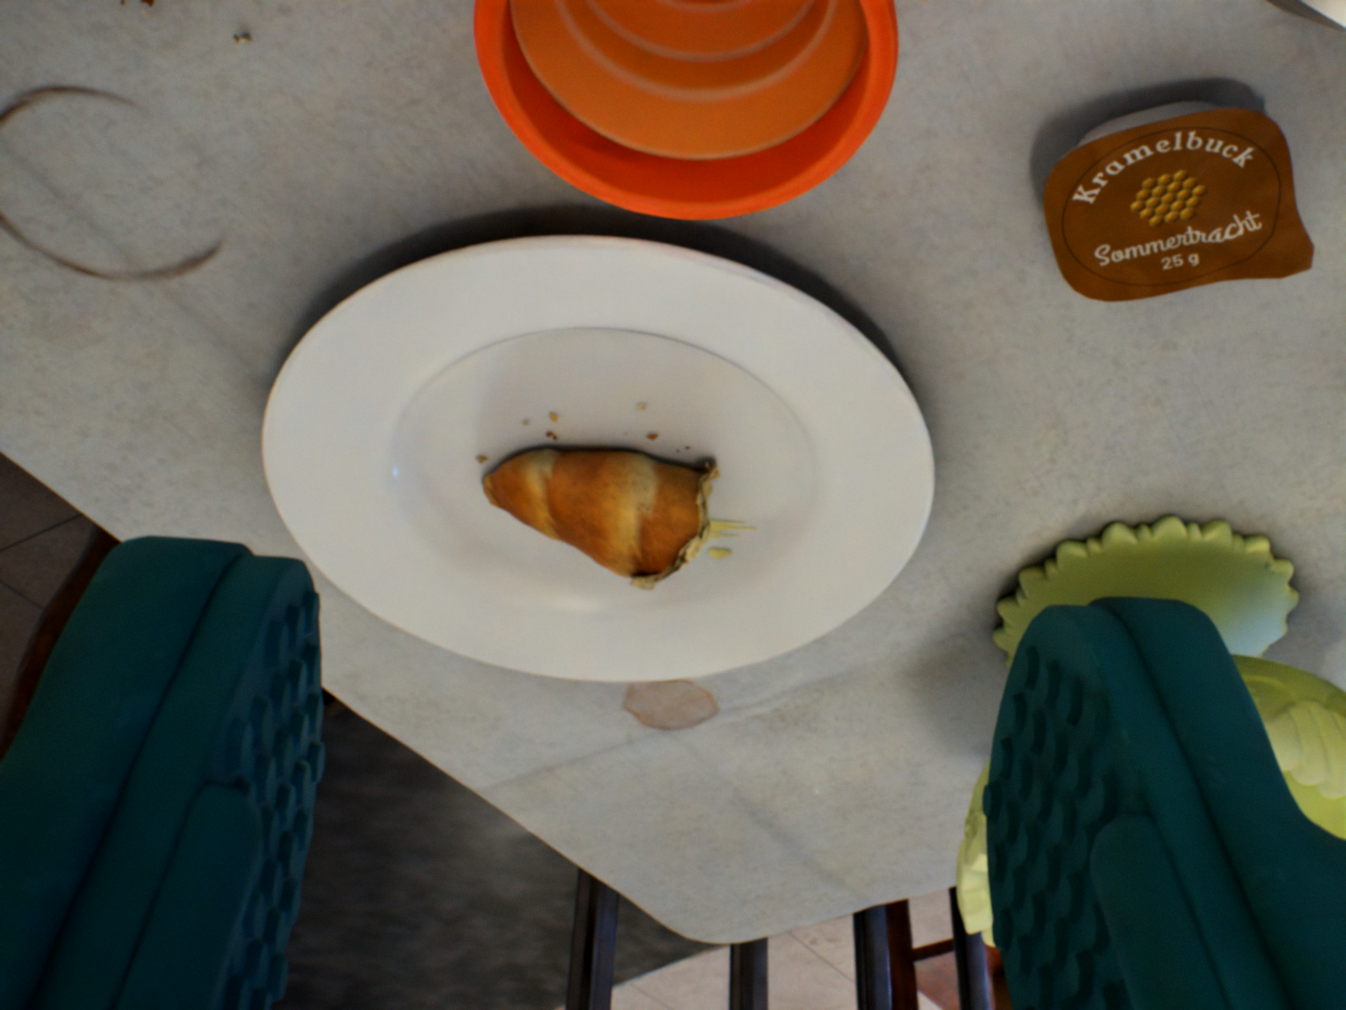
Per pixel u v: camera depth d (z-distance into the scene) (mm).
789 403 427
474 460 445
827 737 587
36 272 391
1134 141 361
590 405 432
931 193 394
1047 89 373
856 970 1320
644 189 296
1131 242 384
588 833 629
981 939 1488
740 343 405
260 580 81
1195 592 513
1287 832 77
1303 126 387
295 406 406
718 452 450
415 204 384
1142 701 86
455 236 393
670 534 432
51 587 1636
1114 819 79
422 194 382
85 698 70
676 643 503
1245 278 396
